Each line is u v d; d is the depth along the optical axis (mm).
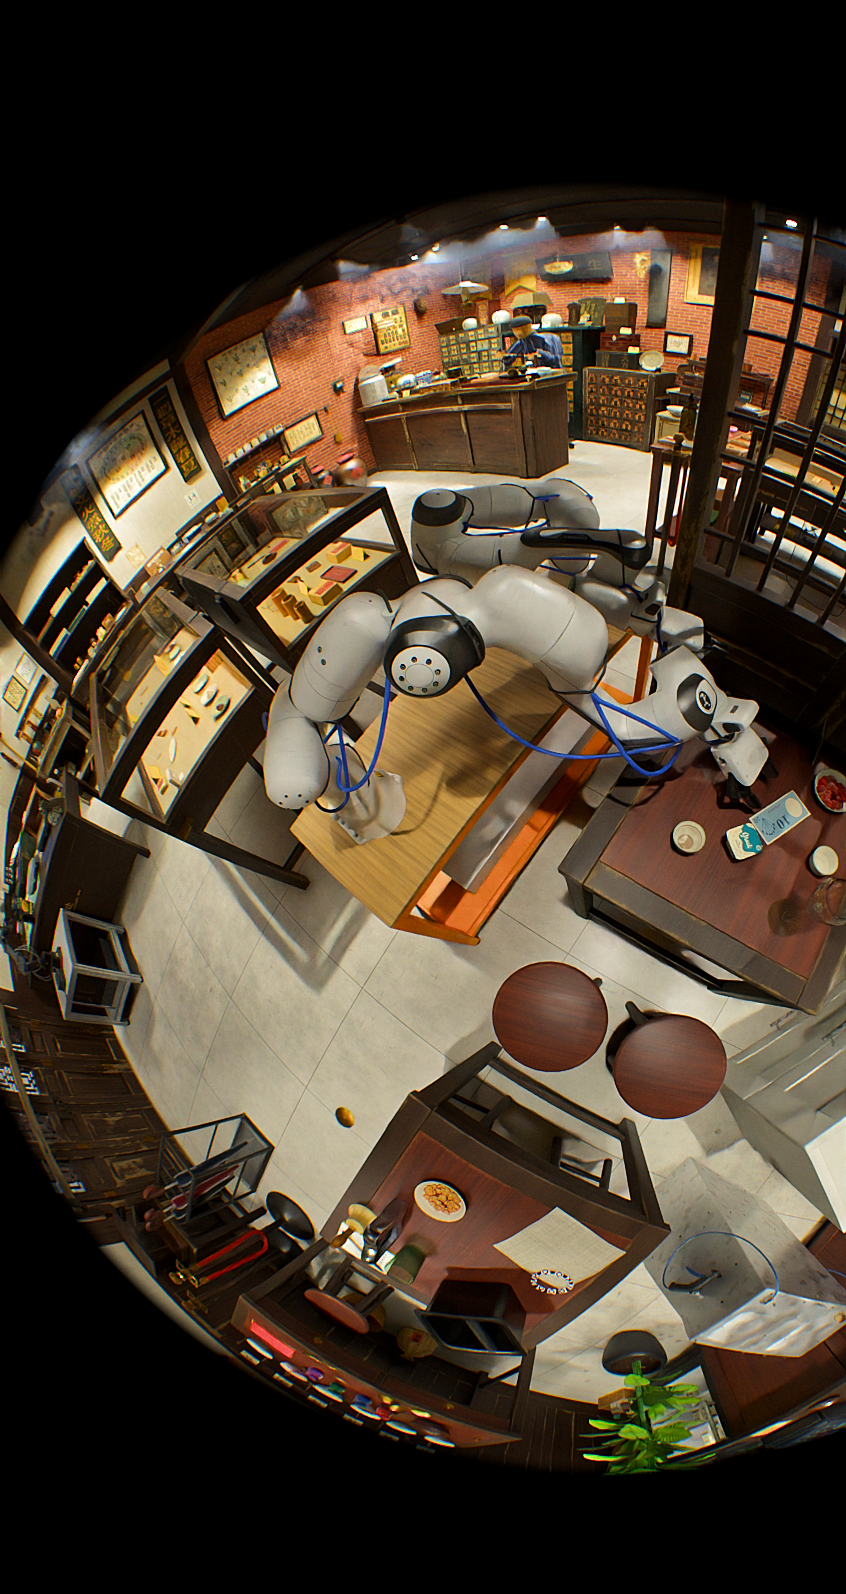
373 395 1978
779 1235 730
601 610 728
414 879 813
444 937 1095
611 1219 551
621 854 809
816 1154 563
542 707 957
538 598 417
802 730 918
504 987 976
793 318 181
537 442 2331
